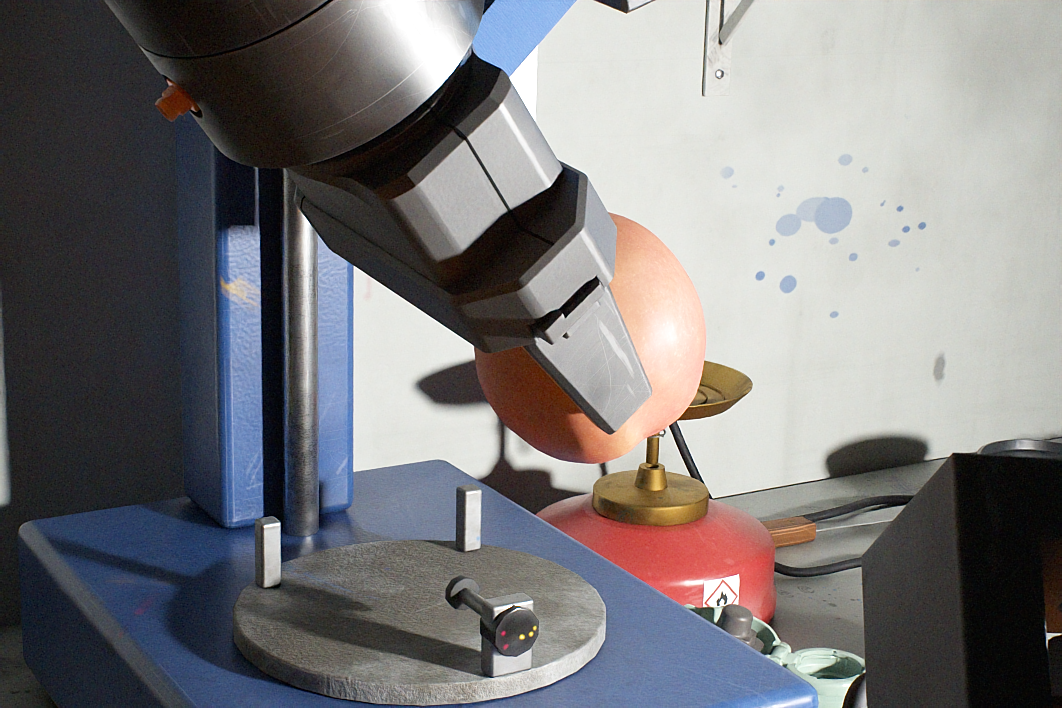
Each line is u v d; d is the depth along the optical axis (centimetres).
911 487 157.8
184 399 115.1
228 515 111.6
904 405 163.6
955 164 159.9
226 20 45.1
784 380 155.9
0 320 120.8
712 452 153.8
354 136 48.0
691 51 143.2
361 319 134.2
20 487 124.2
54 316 122.6
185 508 115.9
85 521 113.2
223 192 106.6
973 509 17.3
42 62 118.2
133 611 99.9
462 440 141.0
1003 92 160.7
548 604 99.2
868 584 20.4
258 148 48.7
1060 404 173.7
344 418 114.0
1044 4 160.7
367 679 89.5
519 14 52.9
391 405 137.2
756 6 145.3
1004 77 160.4
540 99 137.4
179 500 117.3
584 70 138.7
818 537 145.3
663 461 151.4
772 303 153.2
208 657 94.4
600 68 139.4
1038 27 161.0
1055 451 144.4
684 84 143.6
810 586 135.3
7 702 113.4
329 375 112.7
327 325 111.9
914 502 18.7
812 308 155.6
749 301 152.0
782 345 154.9
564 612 98.2
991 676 16.7
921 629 18.2
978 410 168.4
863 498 154.7
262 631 94.8
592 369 55.6
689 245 147.5
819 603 132.2
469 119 49.8
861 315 158.5
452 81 50.3
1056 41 162.5
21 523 124.8
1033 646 16.9
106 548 108.9
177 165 111.5
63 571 105.7
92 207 122.1
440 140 49.6
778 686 92.8
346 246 56.7
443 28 48.0
